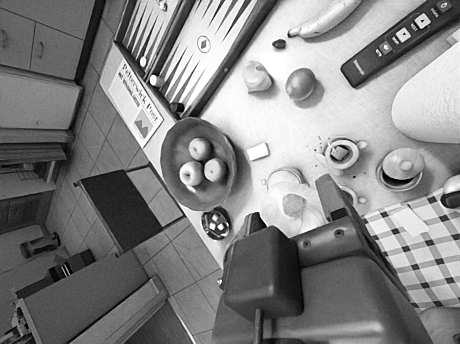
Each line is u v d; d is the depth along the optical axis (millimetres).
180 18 466
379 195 352
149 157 657
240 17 410
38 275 2943
